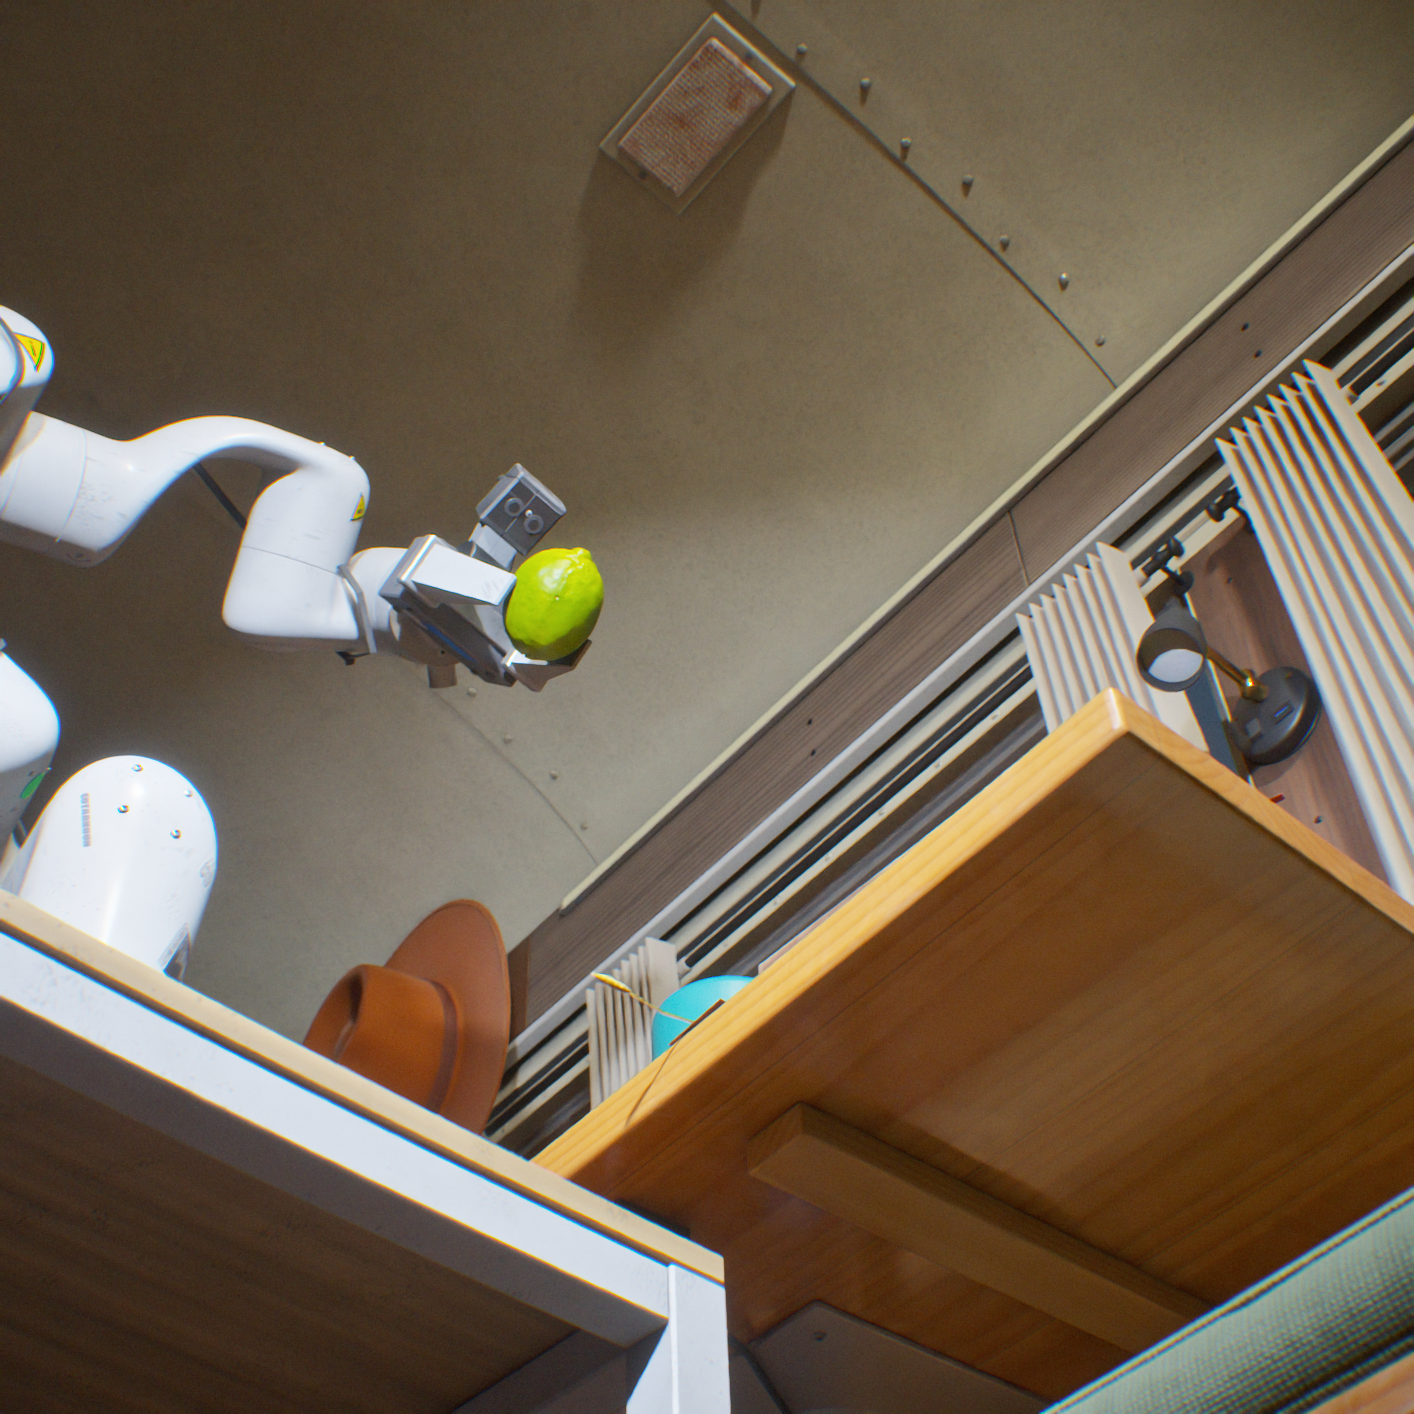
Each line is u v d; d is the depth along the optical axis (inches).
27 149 73.88
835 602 78.96
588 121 72.29
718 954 77.73
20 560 85.65
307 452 51.69
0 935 26.86
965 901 32.63
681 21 69.81
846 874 74.64
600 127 72.37
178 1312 33.36
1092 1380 42.86
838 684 77.47
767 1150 35.90
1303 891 32.77
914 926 32.98
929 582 75.61
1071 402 72.71
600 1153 36.79
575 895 86.23
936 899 32.57
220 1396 35.22
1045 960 33.65
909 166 71.32
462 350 78.07
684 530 80.25
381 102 72.48
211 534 84.12
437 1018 83.91
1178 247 69.61
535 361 77.92
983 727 70.63
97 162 74.24
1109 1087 35.99
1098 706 31.01
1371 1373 21.07
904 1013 34.41
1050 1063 35.46
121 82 72.21
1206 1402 22.34
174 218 75.64
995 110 69.70
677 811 82.97
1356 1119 36.98
